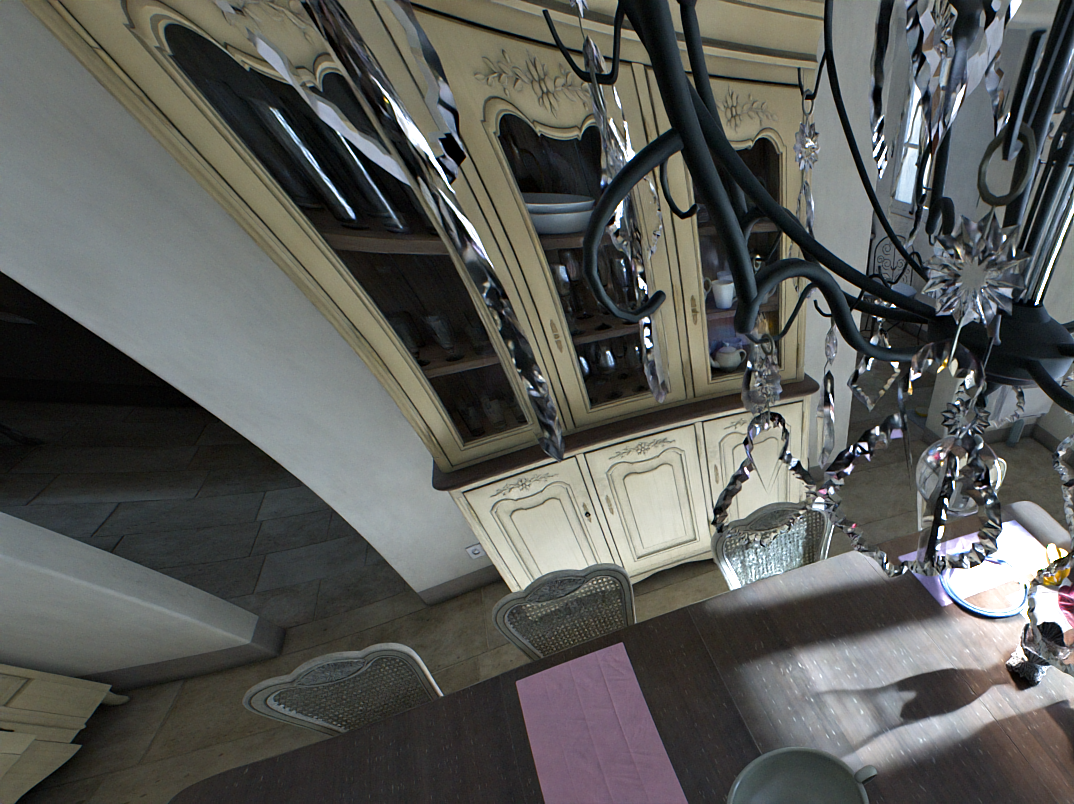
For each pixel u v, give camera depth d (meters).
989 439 3.480
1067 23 0.089
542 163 1.295
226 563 2.486
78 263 1.200
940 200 0.371
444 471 1.556
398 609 2.344
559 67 1.004
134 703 1.948
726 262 1.724
